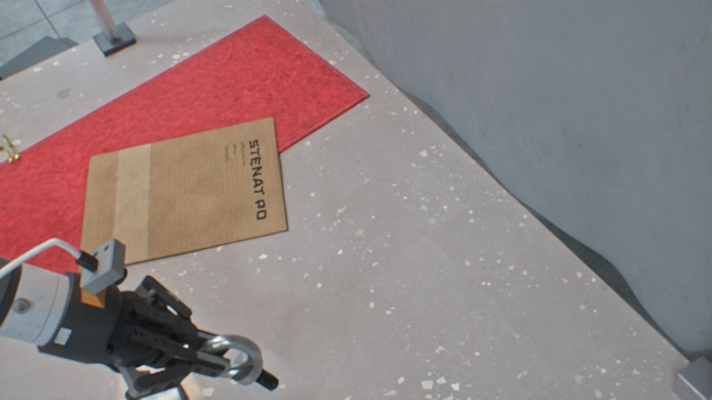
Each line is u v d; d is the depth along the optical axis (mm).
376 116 1133
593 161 826
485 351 862
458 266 941
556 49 770
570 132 829
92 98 1256
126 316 716
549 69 796
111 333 676
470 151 2242
